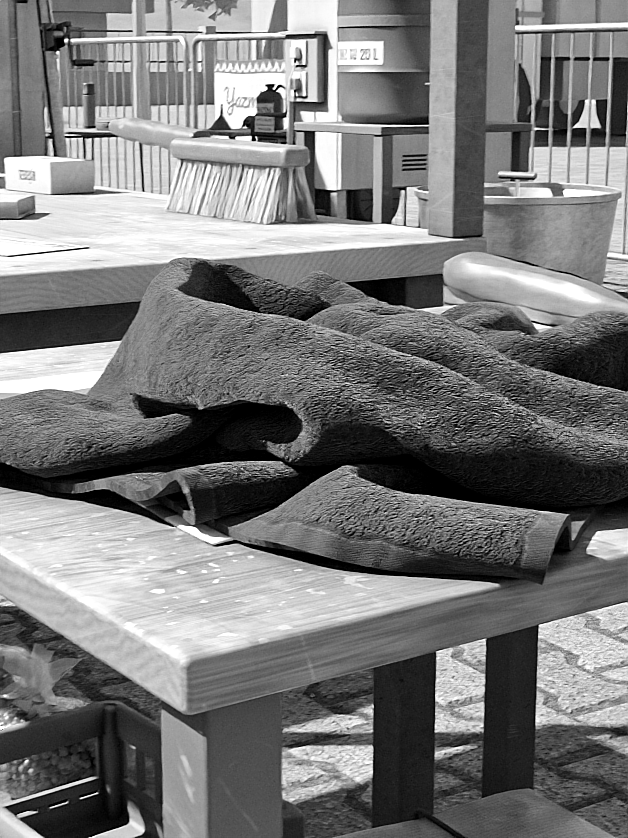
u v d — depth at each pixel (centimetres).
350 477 53.4
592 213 305.9
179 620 47.2
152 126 138.6
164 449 59.0
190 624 46.9
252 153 125.4
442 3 111.9
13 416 62.5
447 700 237.4
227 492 55.3
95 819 150.9
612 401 60.4
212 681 44.8
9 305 95.0
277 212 127.0
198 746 47.5
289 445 56.3
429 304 116.2
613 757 217.9
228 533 54.9
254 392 55.7
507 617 51.0
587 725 229.3
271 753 48.5
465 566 50.8
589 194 330.6
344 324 64.1
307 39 550.7
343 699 238.7
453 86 112.0
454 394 56.5
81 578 51.1
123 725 148.2
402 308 67.0
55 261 100.7
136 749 147.5
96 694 240.4
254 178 126.3
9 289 94.9
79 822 150.1
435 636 49.4
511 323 84.9
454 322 68.7
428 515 51.3
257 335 57.6
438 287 116.4
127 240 112.9
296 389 54.9
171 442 59.0
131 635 46.7
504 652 113.6
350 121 345.2
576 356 67.3
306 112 562.6
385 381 56.3
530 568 50.1
